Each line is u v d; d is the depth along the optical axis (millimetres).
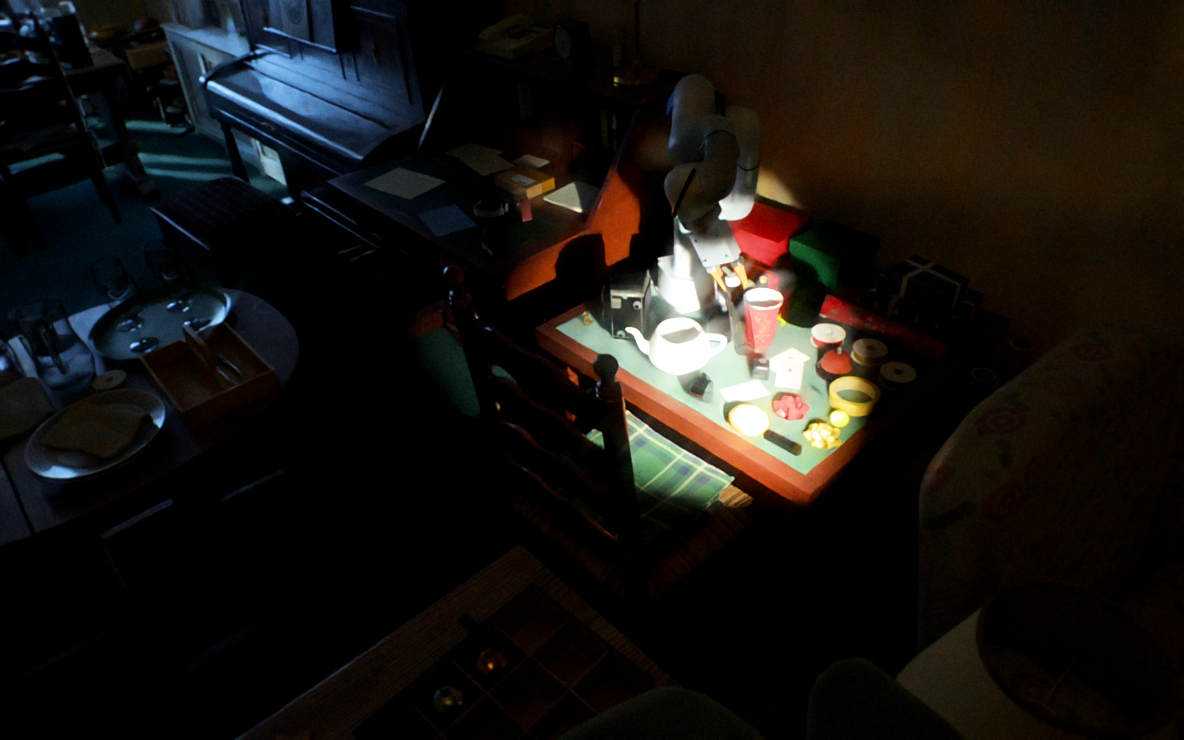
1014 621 944
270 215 2895
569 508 1468
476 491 2409
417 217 2198
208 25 4636
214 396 1564
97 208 4314
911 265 1773
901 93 1786
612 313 1758
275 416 2124
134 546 2295
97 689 1915
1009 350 1682
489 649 1052
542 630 1147
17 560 2267
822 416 1546
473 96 2648
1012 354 1675
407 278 3386
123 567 2231
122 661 1977
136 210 4253
